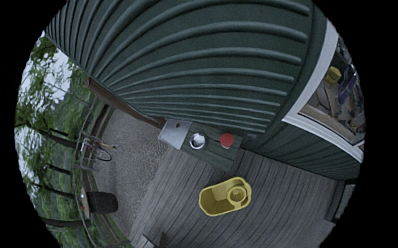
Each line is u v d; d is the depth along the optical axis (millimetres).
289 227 394
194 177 1338
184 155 1535
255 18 68
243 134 786
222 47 151
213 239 802
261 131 408
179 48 182
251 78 194
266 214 717
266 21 62
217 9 78
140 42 174
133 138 2181
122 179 1849
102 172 2327
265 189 892
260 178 986
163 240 870
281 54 98
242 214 866
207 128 1021
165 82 326
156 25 125
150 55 216
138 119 2160
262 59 135
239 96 272
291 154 611
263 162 1050
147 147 1893
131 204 1500
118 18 93
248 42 117
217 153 885
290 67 109
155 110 646
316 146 289
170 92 381
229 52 152
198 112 464
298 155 560
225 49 149
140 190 1565
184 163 1482
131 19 101
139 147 1985
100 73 330
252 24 79
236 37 119
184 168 1449
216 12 84
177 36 147
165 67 254
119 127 2689
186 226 1031
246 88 225
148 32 145
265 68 150
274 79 156
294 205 553
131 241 1046
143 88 405
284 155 729
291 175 782
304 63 76
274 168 948
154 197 1413
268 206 763
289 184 746
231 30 106
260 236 562
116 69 290
